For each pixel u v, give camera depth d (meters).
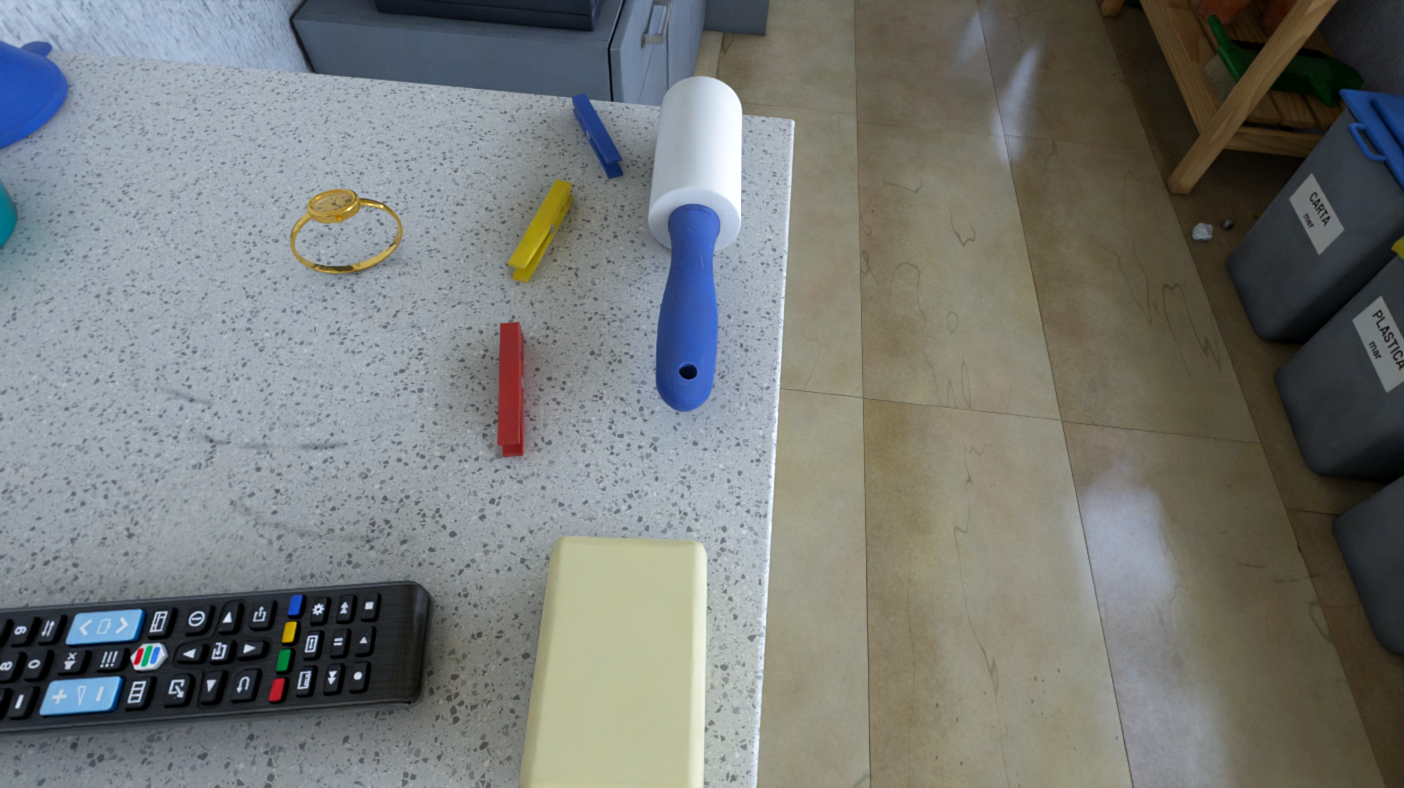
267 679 0.266
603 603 0.258
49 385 0.357
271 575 0.309
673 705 0.240
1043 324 1.568
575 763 0.229
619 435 0.353
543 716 0.236
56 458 0.335
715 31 2.159
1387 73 1.716
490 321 0.389
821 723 1.108
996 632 1.194
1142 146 1.927
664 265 0.416
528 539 0.322
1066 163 1.875
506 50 0.899
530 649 0.296
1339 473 1.366
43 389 0.356
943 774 1.074
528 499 0.332
